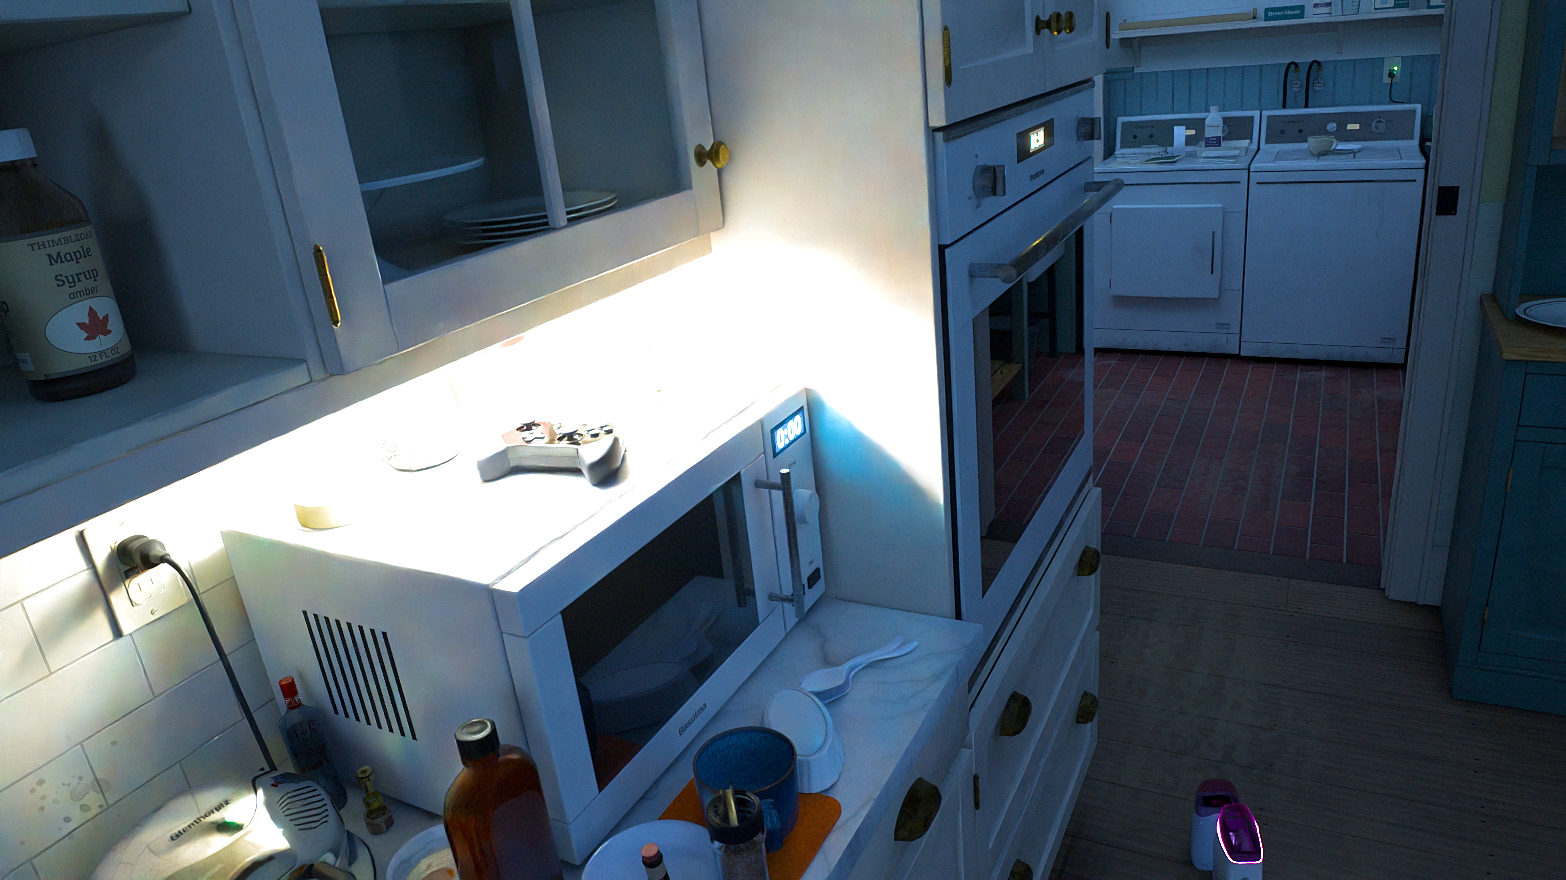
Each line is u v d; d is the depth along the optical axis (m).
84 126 0.777
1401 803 2.091
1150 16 4.978
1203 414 4.214
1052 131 1.483
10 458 0.596
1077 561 1.879
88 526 0.915
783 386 1.229
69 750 0.915
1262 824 2.085
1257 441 3.902
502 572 0.842
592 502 0.957
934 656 1.189
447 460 1.103
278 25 0.679
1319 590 2.885
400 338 0.796
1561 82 2.202
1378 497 3.371
